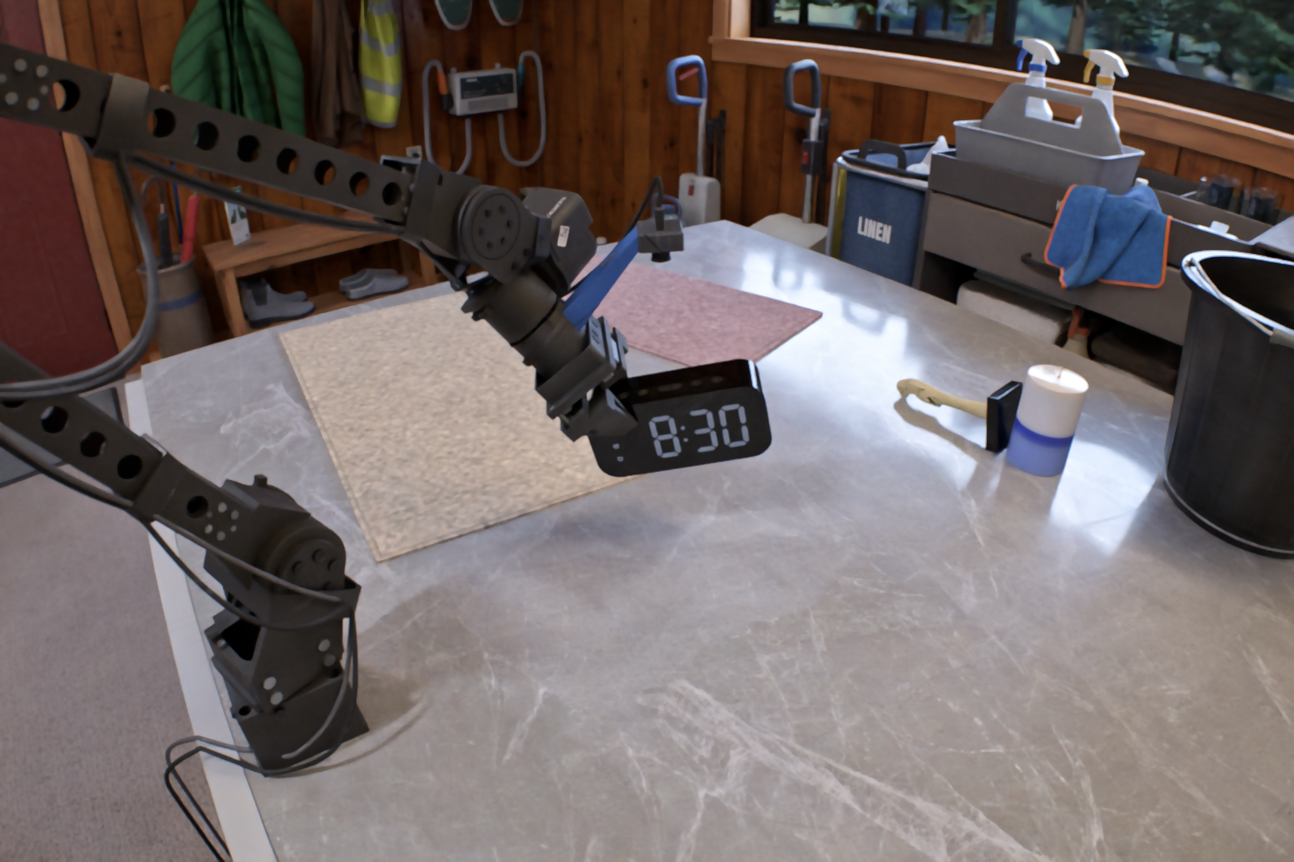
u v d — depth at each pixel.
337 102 2.782
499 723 0.575
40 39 2.131
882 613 0.679
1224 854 0.439
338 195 0.450
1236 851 0.439
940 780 0.524
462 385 1.048
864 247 1.705
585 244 0.643
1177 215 1.330
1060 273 1.247
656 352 1.136
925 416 0.987
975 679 0.607
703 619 0.677
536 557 0.748
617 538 0.774
